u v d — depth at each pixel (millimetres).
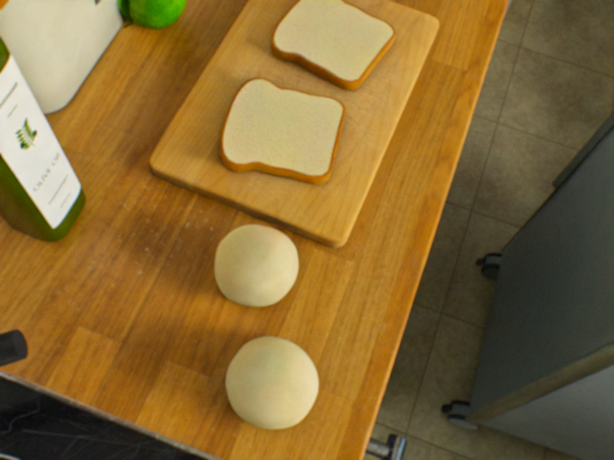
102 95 634
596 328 850
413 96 662
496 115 1792
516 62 1881
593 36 1948
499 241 1621
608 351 792
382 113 627
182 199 591
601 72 1889
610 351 789
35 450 483
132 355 525
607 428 1080
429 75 675
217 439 502
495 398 1186
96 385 513
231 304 550
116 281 552
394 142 635
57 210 529
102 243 566
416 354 1478
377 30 656
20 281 546
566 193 1174
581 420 1087
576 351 890
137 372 520
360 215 597
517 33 1931
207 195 587
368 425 515
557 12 1981
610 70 1895
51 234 547
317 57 635
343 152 604
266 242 529
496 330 1335
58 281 548
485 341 1393
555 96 1837
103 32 637
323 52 638
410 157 629
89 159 601
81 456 484
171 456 489
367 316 555
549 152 1751
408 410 1422
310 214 573
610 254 885
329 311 554
